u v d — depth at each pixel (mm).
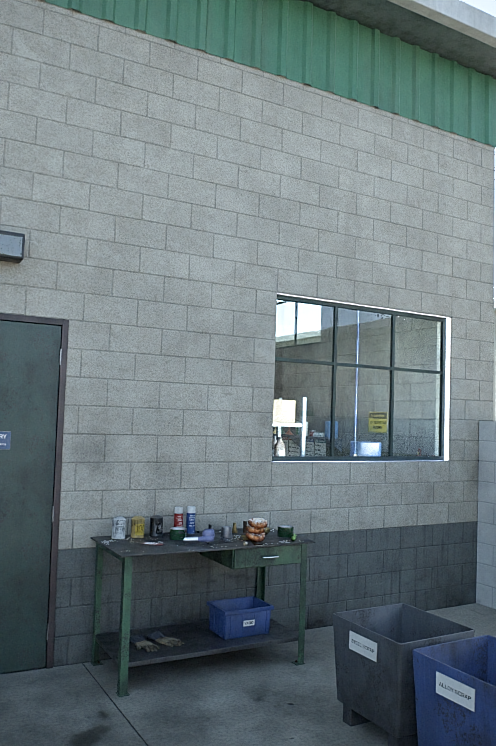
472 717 2987
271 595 5407
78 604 4644
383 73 6200
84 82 4800
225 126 5359
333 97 5907
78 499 4672
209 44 5308
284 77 5658
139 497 4891
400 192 6252
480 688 2948
